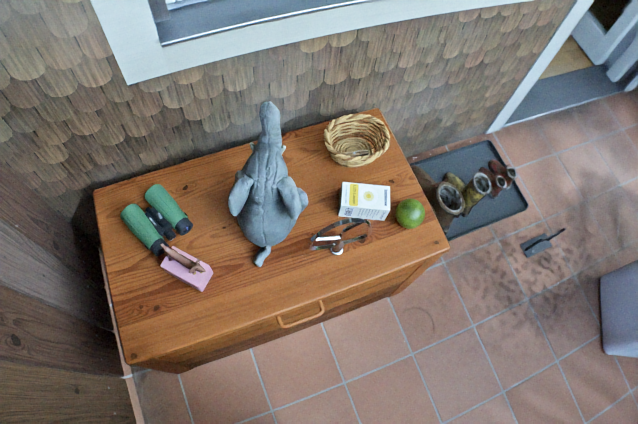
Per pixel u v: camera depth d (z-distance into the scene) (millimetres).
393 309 1437
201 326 896
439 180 1658
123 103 867
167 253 863
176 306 909
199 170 1054
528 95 1896
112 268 931
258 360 1332
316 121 1223
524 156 1749
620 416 1312
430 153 1713
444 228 1517
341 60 1017
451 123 1565
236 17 781
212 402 1265
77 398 856
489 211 1618
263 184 834
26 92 727
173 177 1040
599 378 1369
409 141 1574
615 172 1762
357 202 980
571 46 2095
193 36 755
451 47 1129
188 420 1235
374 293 1240
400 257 998
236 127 1106
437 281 1488
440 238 1026
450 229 1573
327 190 1057
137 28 712
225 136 1121
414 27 1000
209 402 1264
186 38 753
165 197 965
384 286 1190
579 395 1341
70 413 798
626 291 1341
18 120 775
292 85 1036
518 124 1821
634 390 1355
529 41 1241
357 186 997
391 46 1041
